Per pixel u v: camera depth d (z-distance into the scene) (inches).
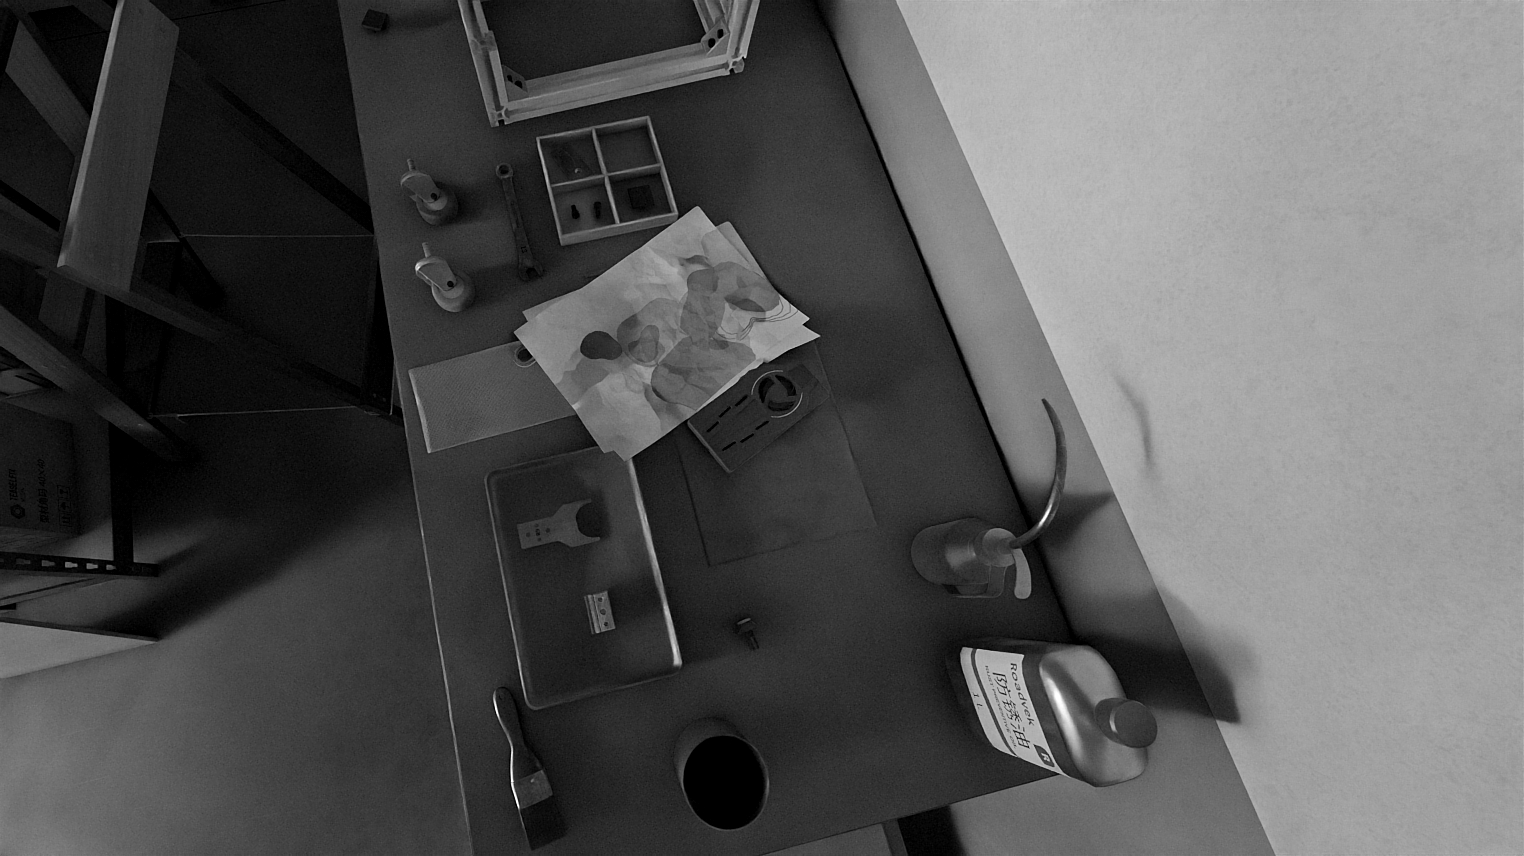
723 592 23.66
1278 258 14.36
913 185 26.94
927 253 27.03
